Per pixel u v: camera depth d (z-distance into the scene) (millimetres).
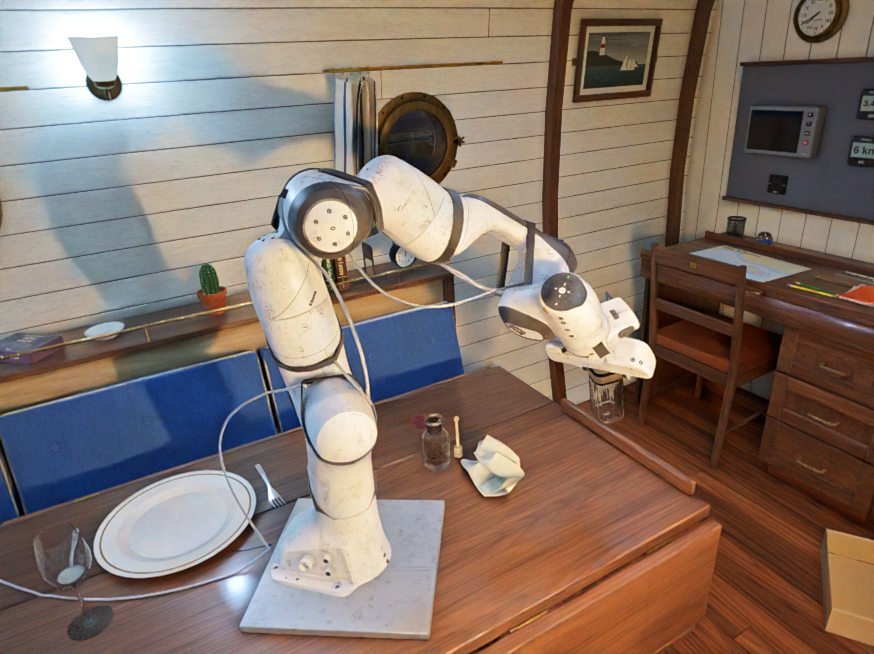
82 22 1538
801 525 2109
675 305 2417
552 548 1108
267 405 1805
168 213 1836
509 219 948
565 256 993
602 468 1320
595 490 1253
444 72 2118
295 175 868
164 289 1906
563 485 1274
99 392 1593
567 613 1007
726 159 2782
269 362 1801
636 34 2472
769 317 2138
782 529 2096
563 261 992
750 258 2452
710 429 2693
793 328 2087
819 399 2065
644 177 2842
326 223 736
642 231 2944
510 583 1037
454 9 2034
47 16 1497
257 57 1788
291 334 839
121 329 1715
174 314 1869
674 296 2794
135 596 1045
